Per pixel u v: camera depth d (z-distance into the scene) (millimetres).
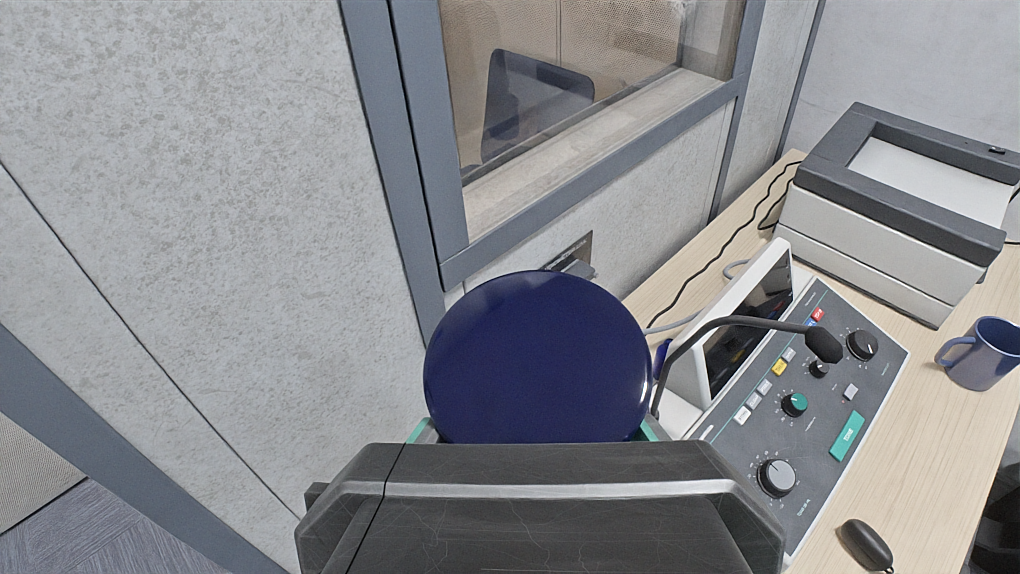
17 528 1428
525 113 1568
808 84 1112
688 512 103
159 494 435
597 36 1318
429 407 187
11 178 255
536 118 1543
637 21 1202
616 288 900
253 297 413
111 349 346
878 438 669
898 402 703
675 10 1109
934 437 657
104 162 285
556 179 655
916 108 958
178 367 394
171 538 1390
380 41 370
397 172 446
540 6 1402
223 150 336
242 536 552
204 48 293
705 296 892
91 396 350
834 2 971
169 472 436
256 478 522
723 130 889
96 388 350
